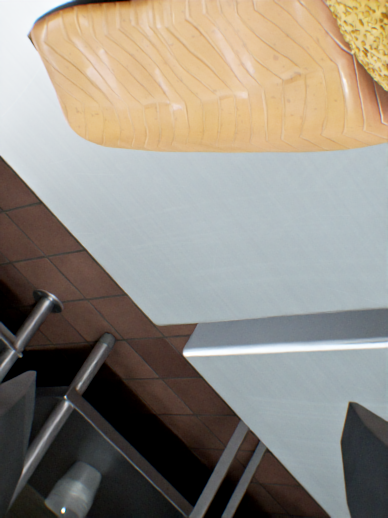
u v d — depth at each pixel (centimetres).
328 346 50.8
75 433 269.9
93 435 265.1
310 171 41.6
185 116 39.6
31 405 20.1
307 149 38.8
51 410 265.8
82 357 287.6
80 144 47.7
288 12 34.2
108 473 280.5
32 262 259.6
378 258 43.7
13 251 260.0
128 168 47.4
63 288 262.2
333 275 46.1
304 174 41.9
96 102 42.3
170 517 283.5
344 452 20.6
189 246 49.8
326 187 41.9
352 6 26.5
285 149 39.3
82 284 256.0
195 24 37.1
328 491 62.6
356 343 49.5
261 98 36.5
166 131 40.8
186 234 49.2
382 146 38.7
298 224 44.6
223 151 41.7
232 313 52.5
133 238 51.6
